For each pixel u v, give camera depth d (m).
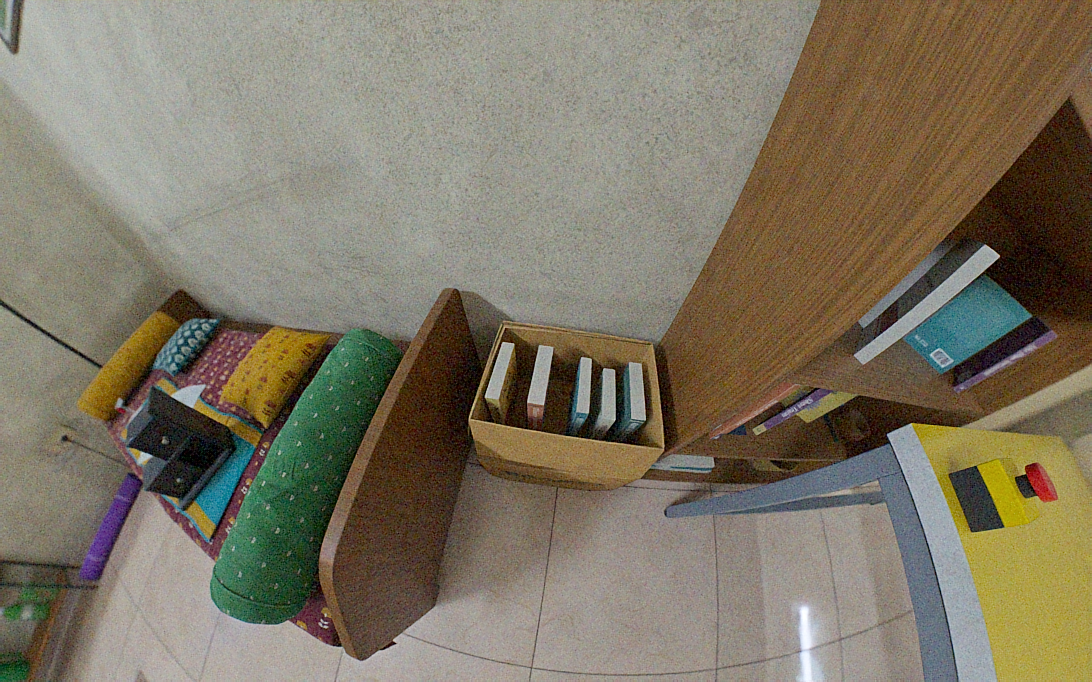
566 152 0.320
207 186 0.346
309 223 0.458
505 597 0.608
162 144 0.229
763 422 0.493
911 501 0.128
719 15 0.133
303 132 0.289
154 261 0.580
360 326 0.792
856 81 0.086
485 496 0.790
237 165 0.319
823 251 0.166
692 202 0.339
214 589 0.167
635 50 0.192
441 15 0.174
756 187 0.256
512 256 0.498
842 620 0.421
